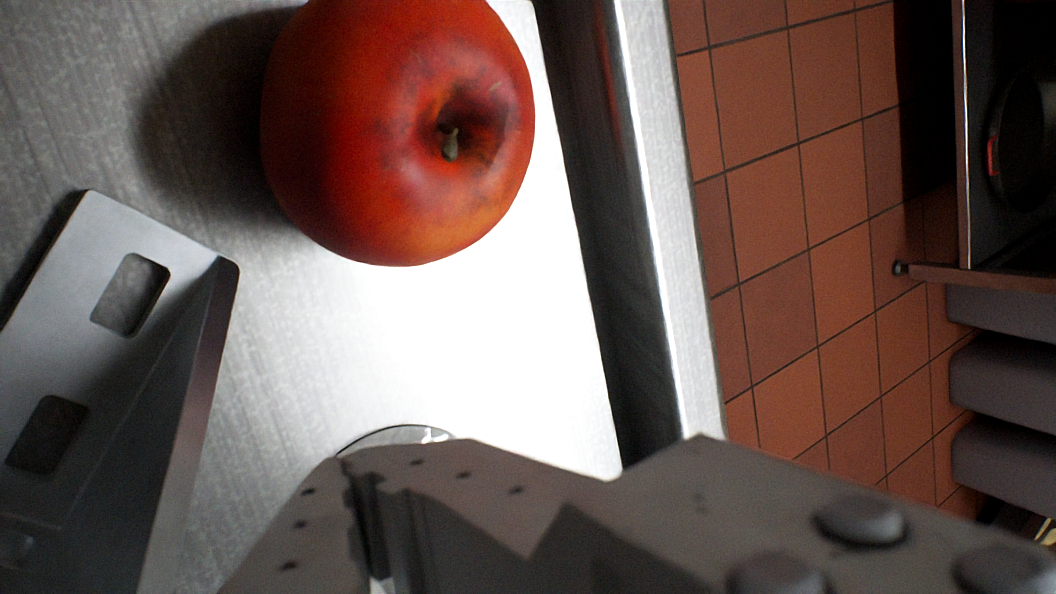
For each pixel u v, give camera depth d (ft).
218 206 0.632
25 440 0.577
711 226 5.209
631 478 0.217
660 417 0.896
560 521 0.213
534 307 0.834
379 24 0.513
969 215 5.939
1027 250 7.098
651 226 0.820
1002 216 6.257
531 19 0.779
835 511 0.181
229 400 0.660
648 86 0.787
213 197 0.628
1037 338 6.634
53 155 0.561
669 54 0.798
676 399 0.884
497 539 0.257
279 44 0.553
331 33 0.515
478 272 0.786
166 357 0.596
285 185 0.548
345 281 0.705
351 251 0.569
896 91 6.248
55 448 0.589
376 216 0.537
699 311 0.881
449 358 0.781
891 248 6.545
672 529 0.190
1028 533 7.706
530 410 0.851
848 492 0.197
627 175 0.801
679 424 0.894
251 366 0.666
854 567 0.167
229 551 0.679
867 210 6.255
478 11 0.550
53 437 0.587
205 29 0.607
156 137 0.598
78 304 0.568
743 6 5.080
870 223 6.307
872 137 6.147
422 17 0.521
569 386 0.879
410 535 0.320
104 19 0.567
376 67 0.508
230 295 0.606
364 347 0.725
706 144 5.067
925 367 7.178
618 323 0.893
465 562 0.286
